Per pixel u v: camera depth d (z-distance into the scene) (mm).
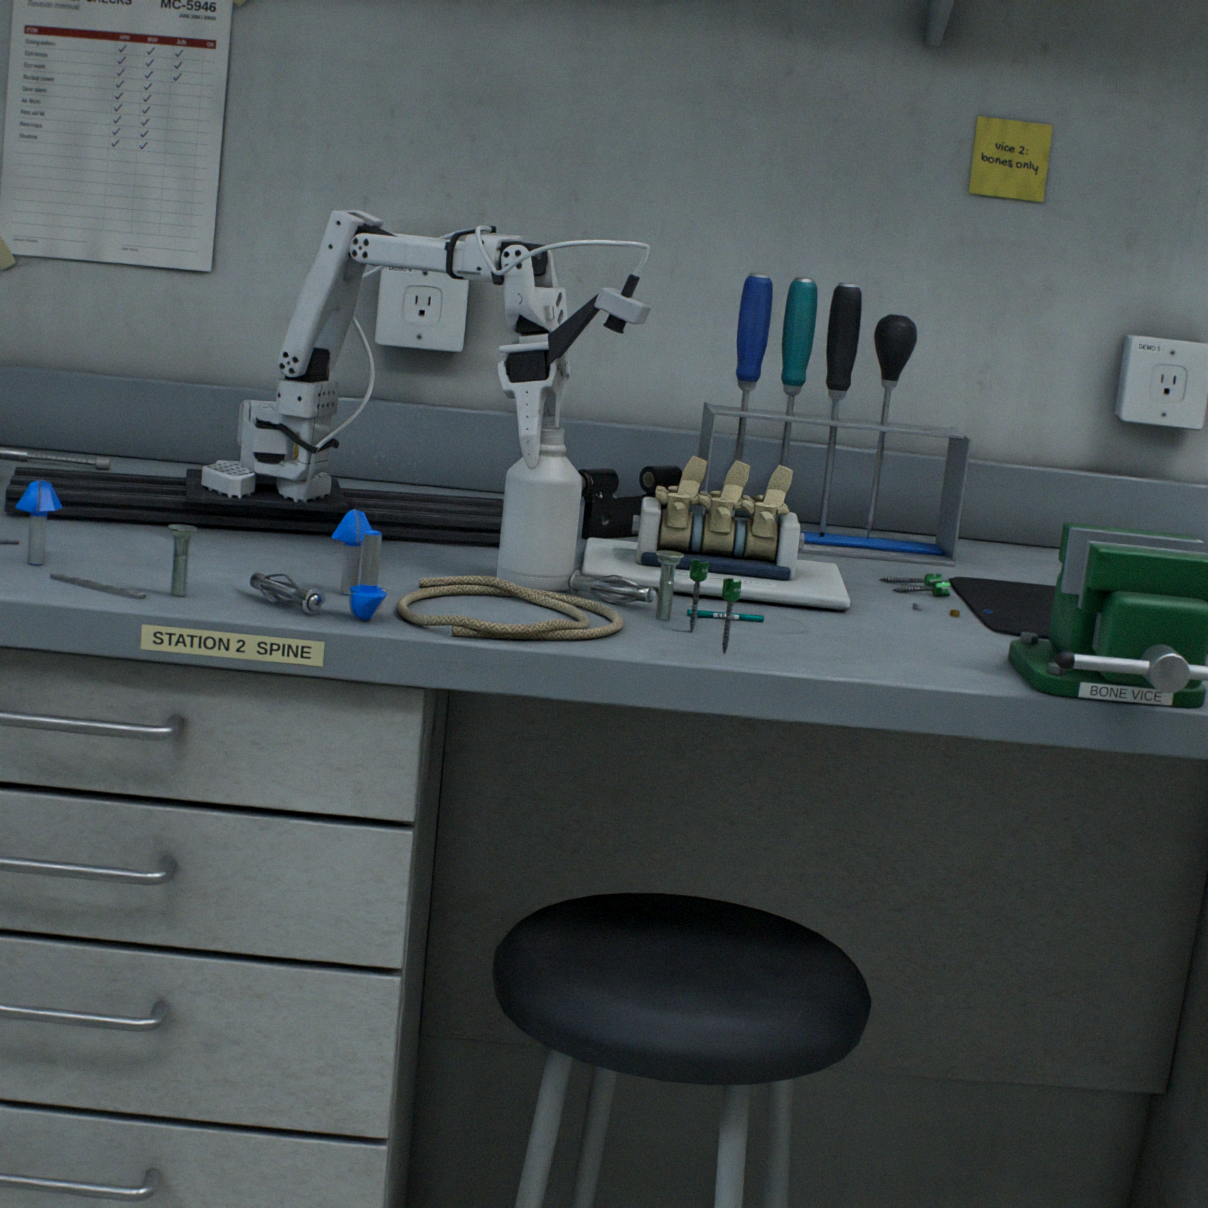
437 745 1939
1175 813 2209
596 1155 1900
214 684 1556
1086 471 2175
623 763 2187
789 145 2109
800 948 1780
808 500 2165
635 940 1755
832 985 1709
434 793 1990
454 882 2212
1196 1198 2142
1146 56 2095
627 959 1714
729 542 1799
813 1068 1655
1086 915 2231
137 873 1547
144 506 1817
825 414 2167
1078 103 2104
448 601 1656
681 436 2149
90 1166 1637
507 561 1723
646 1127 2331
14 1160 1635
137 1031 1573
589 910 1819
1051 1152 2346
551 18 2079
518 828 2200
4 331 2135
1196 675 1459
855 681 1543
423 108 2095
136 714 1560
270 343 2142
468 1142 2331
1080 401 2168
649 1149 2336
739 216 2123
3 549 1675
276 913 1595
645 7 2078
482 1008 2242
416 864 1658
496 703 2172
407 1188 2342
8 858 1545
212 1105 1627
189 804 1590
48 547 1699
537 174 2111
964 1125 2337
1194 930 2238
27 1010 1568
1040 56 2093
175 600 1566
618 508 1978
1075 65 2096
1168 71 2098
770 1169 1842
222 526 1852
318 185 2110
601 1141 1898
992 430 2173
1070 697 1555
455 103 2095
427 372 2151
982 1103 2332
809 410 2166
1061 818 2208
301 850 1584
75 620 1523
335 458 2148
